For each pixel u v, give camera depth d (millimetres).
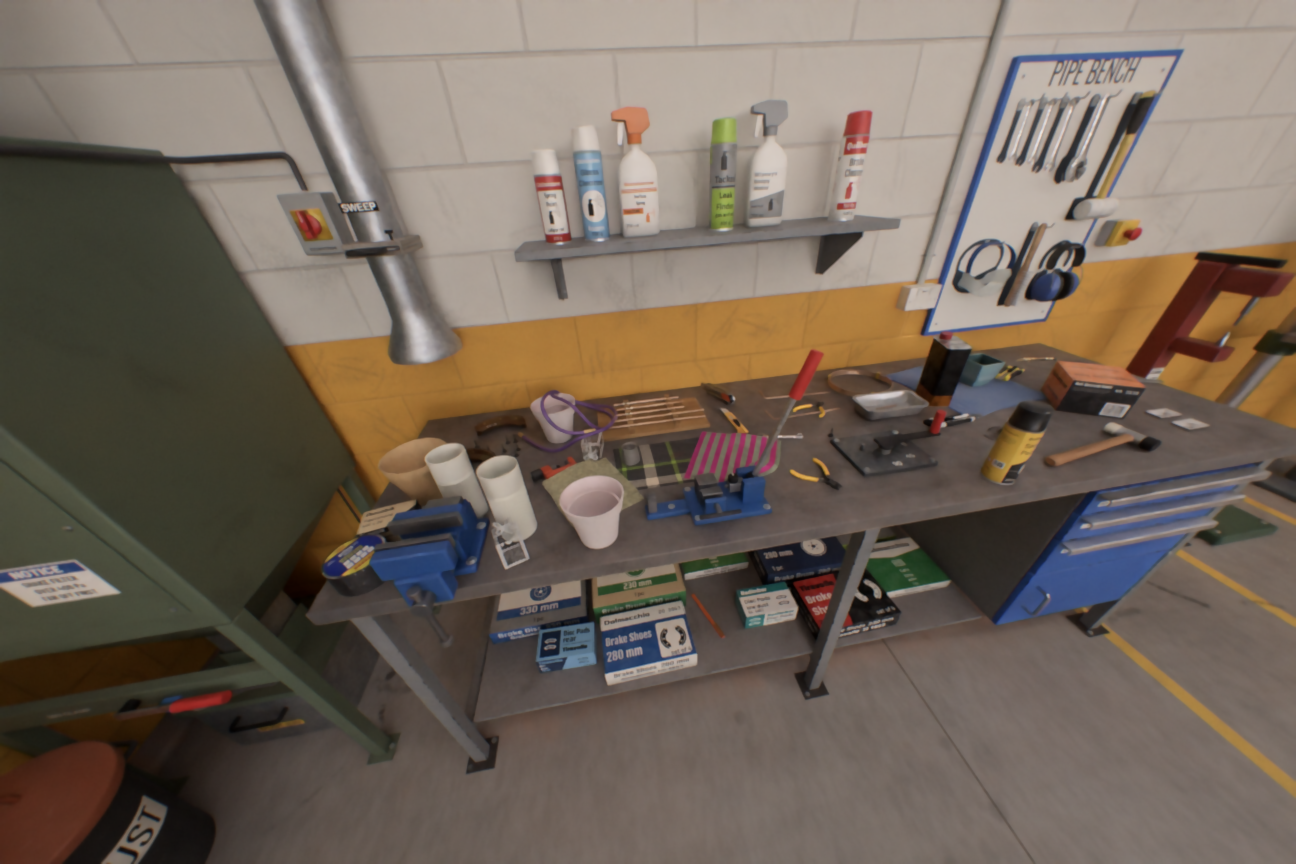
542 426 1142
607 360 1335
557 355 1297
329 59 765
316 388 1228
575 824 1132
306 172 946
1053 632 1508
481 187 1018
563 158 1013
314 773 1270
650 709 1368
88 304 694
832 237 1190
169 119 861
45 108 824
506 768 1252
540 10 863
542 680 1286
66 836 840
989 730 1261
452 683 1480
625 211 984
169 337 818
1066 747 1214
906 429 1130
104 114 842
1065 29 1037
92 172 727
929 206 1229
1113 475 920
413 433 1365
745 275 1254
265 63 839
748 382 1447
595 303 1225
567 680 1282
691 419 1224
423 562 663
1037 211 1277
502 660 1349
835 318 1388
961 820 1093
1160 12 1050
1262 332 1774
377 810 1184
